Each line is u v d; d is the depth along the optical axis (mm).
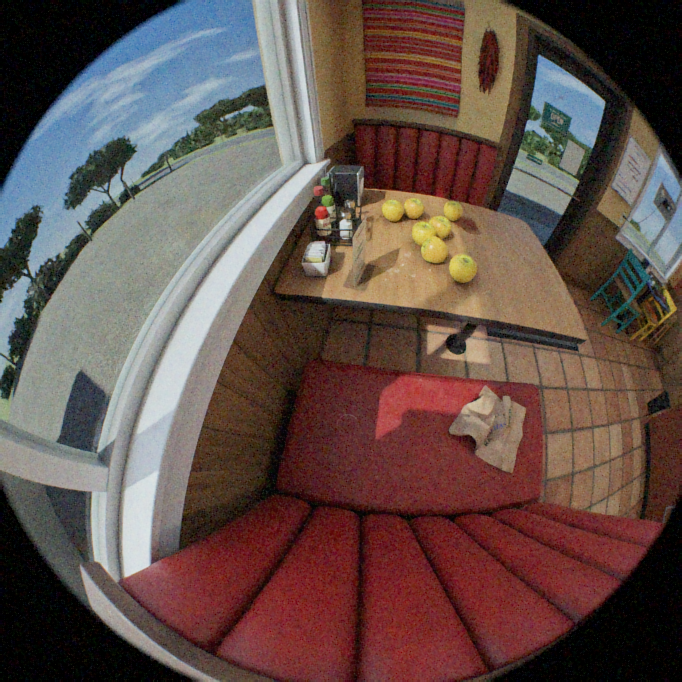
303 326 873
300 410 667
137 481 168
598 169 493
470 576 158
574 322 441
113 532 104
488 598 95
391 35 347
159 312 282
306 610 109
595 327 1216
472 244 618
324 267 524
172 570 98
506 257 587
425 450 577
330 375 723
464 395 653
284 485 545
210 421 351
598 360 1051
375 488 532
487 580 134
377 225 677
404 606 120
